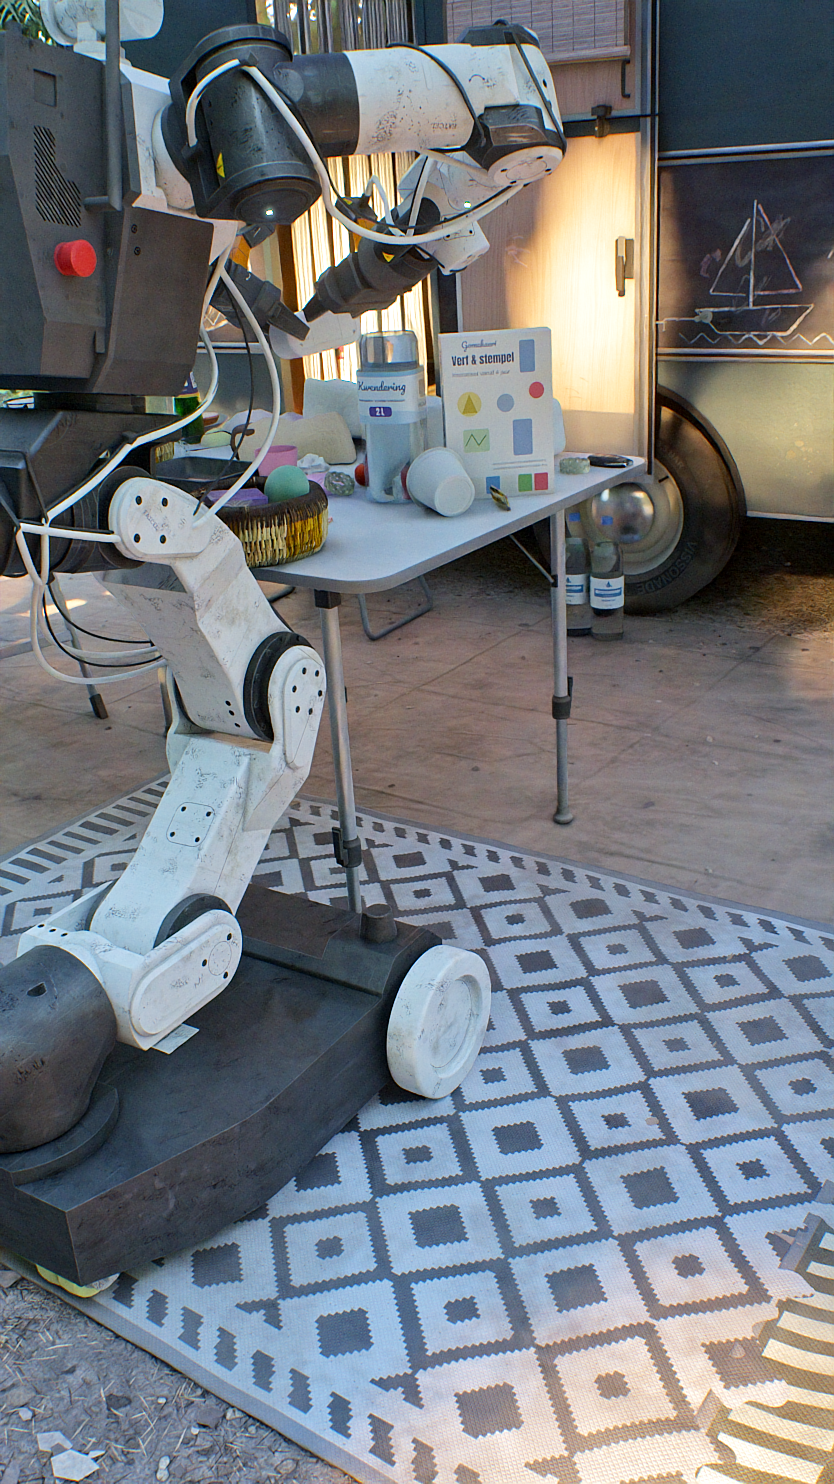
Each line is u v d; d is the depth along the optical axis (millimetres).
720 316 3185
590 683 3211
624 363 3268
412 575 1711
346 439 2361
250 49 1198
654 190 3101
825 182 2950
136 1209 1438
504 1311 1438
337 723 1871
